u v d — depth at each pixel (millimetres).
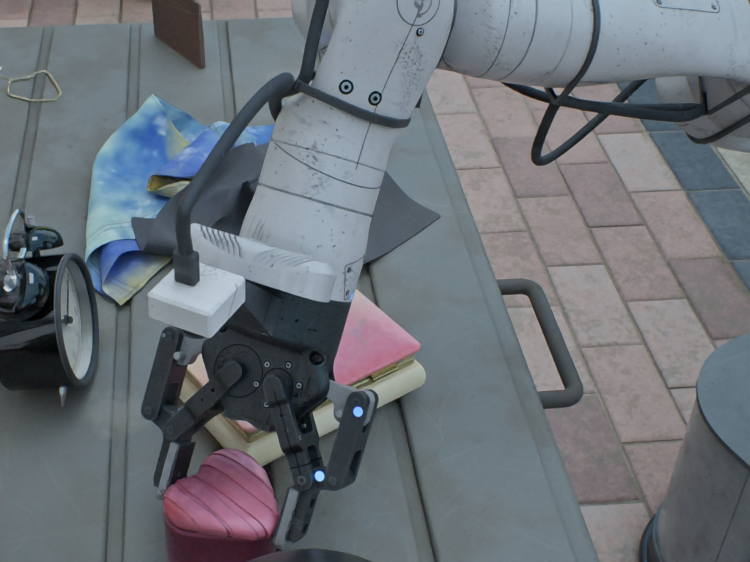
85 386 848
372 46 617
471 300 929
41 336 778
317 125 634
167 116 1081
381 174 658
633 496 1506
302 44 1282
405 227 1006
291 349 663
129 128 1067
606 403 1642
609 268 1894
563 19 680
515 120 2265
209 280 563
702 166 2133
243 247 608
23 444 802
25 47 1273
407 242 991
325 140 633
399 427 825
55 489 770
